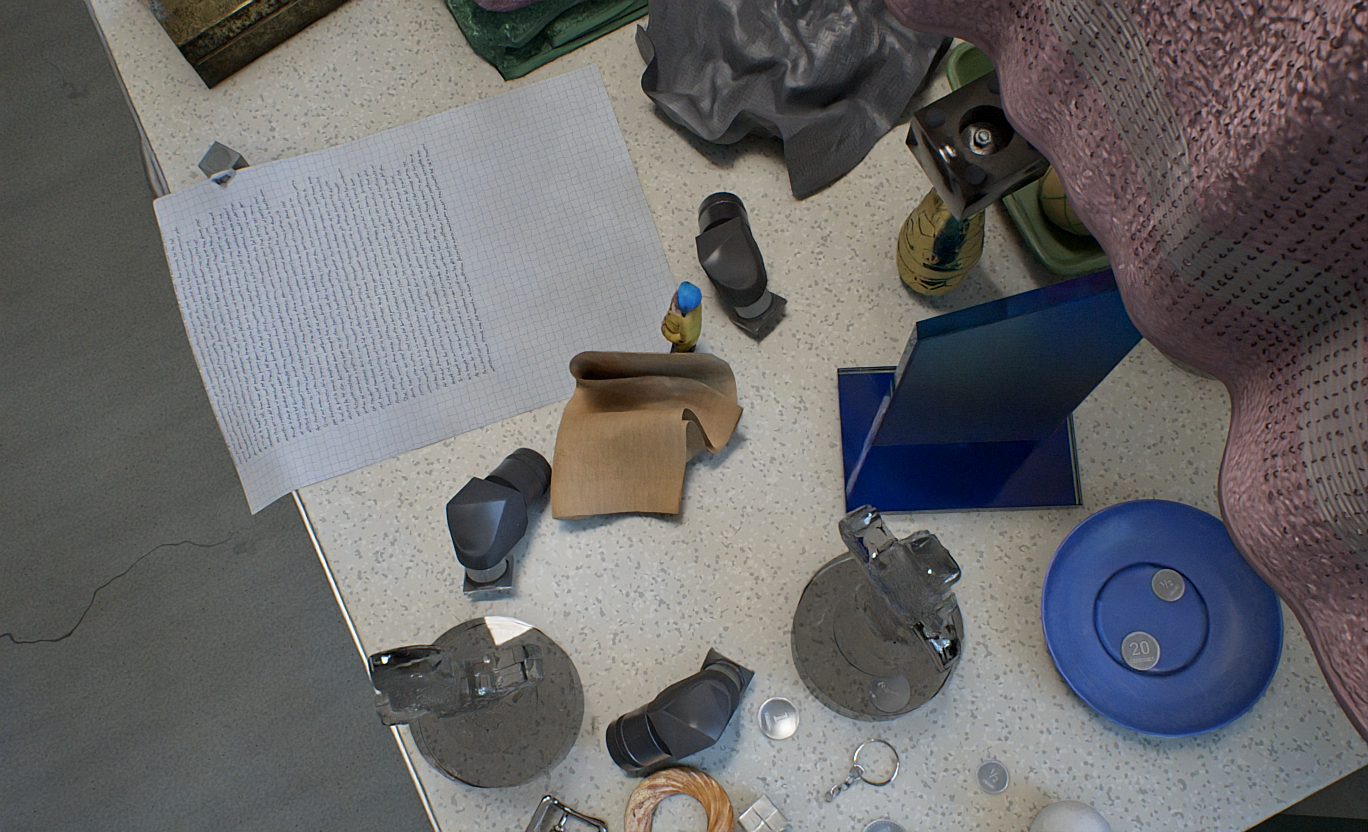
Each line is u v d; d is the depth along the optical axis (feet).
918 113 1.935
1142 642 2.262
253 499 2.489
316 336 2.502
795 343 2.467
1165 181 1.165
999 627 2.308
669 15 2.567
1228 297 1.179
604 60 2.648
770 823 2.164
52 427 5.458
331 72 2.662
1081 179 1.327
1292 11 0.903
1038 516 2.360
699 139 2.592
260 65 2.672
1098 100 1.234
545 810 2.192
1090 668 2.253
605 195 2.563
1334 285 1.082
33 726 5.119
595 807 2.247
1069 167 1.346
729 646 2.315
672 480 2.330
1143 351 2.439
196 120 2.642
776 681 2.295
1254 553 1.267
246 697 5.122
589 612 2.340
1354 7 0.789
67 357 5.542
